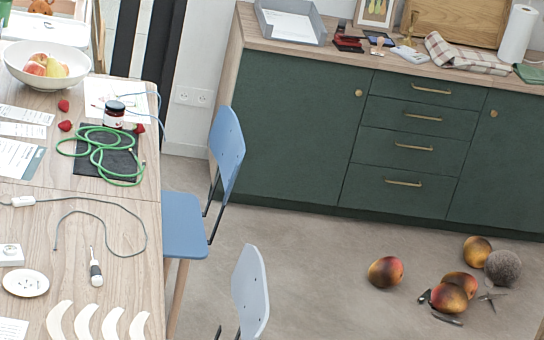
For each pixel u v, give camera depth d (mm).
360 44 4345
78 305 2562
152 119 3490
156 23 4696
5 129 3222
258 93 4317
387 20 4598
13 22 3897
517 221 4771
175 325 3552
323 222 4665
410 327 4116
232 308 3973
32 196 2934
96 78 3664
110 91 3601
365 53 4341
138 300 2630
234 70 4345
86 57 3571
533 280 4624
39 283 2592
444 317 4209
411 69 4318
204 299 3984
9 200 2892
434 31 4571
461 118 4479
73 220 2875
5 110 3325
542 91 4436
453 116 4470
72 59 3608
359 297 4219
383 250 4569
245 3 4545
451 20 4662
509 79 4441
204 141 4896
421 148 4485
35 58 3506
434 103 4430
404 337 4050
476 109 4466
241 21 4350
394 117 4441
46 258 2699
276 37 4267
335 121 4420
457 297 4187
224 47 4678
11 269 2628
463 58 4515
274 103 4347
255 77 4281
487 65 4393
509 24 4569
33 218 2842
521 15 4513
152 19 4685
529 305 4441
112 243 2820
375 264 4283
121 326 2528
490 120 4499
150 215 2980
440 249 4681
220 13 4598
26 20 3938
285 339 3879
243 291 2860
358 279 4330
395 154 4530
